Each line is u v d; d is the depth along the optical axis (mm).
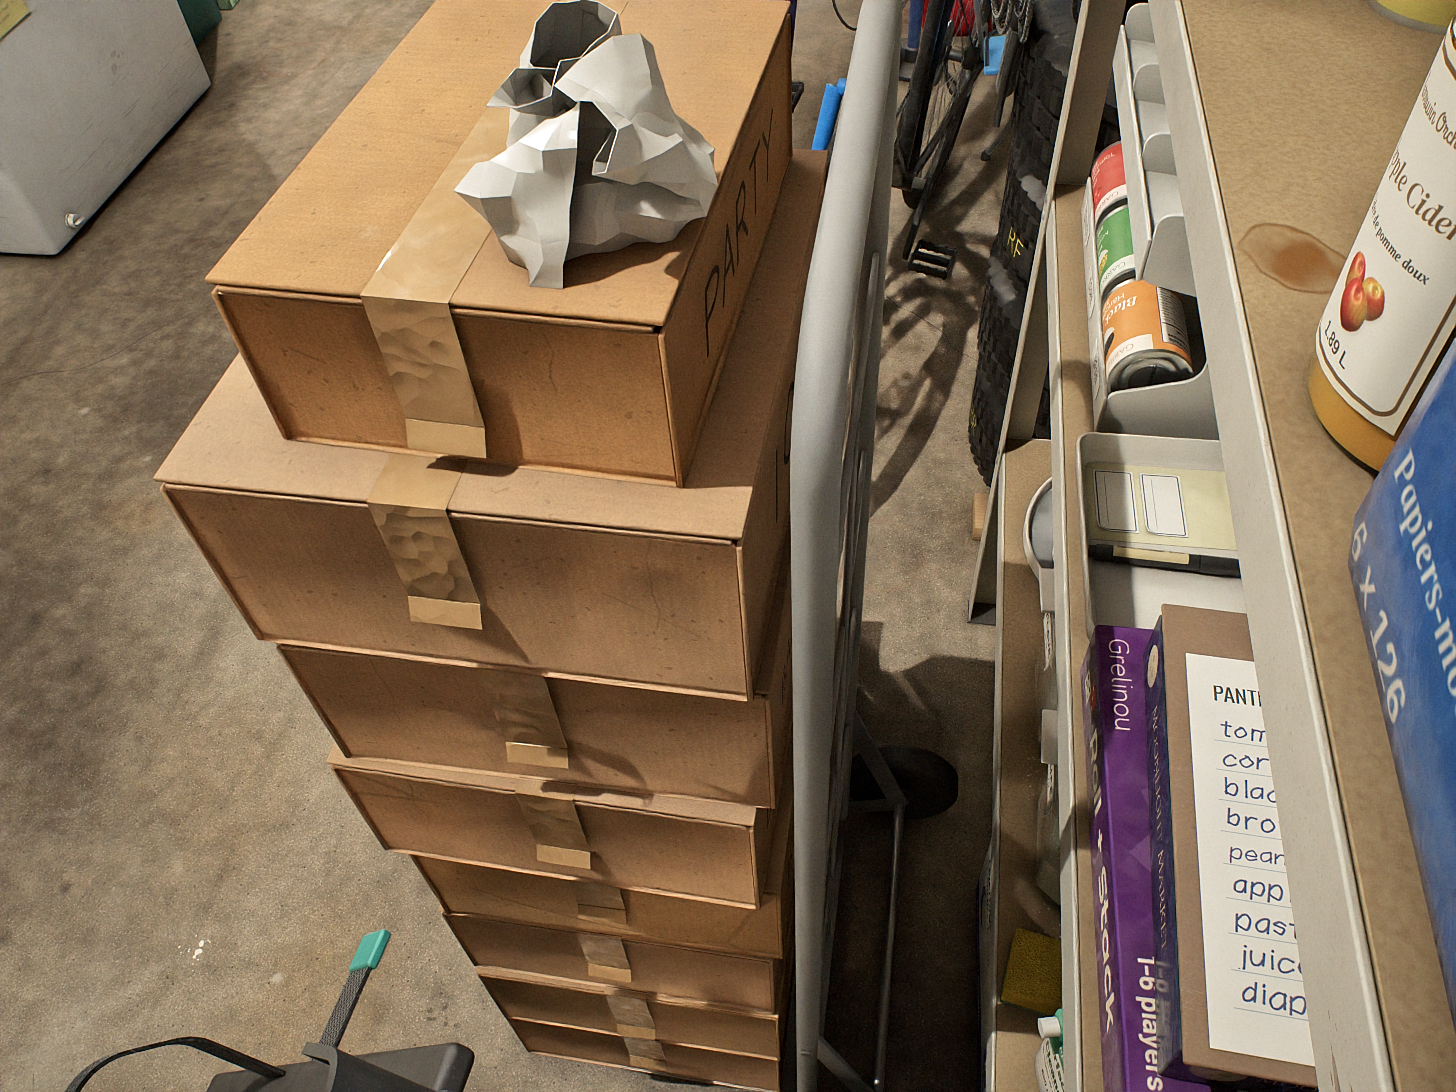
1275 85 648
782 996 1344
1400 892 341
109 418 2452
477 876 1078
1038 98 1560
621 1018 1330
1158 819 716
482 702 809
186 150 3177
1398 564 363
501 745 856
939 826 1733
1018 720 1367
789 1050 1529
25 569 2179
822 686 666
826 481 531
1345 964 338
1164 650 765
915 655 1938
